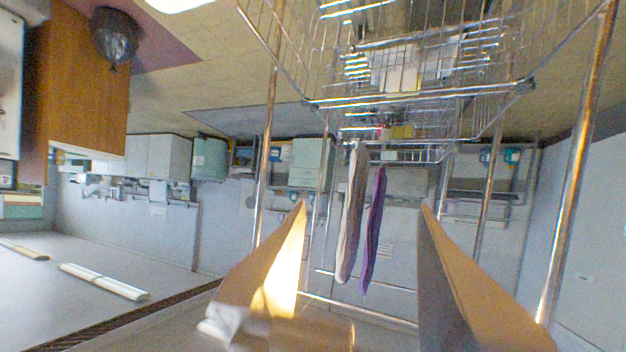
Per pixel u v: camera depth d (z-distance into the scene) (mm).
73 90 1647
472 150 3153
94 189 7222
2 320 2893
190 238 5557
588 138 478
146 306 3352
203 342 2898
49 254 5618
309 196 4128
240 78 2262
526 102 2127
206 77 2314
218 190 5180
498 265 3173
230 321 103
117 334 2719
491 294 83
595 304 1950
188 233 5582
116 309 3448
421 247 124
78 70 1657
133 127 4528
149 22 1641
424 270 119
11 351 2402
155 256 6085
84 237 7473
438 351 99
